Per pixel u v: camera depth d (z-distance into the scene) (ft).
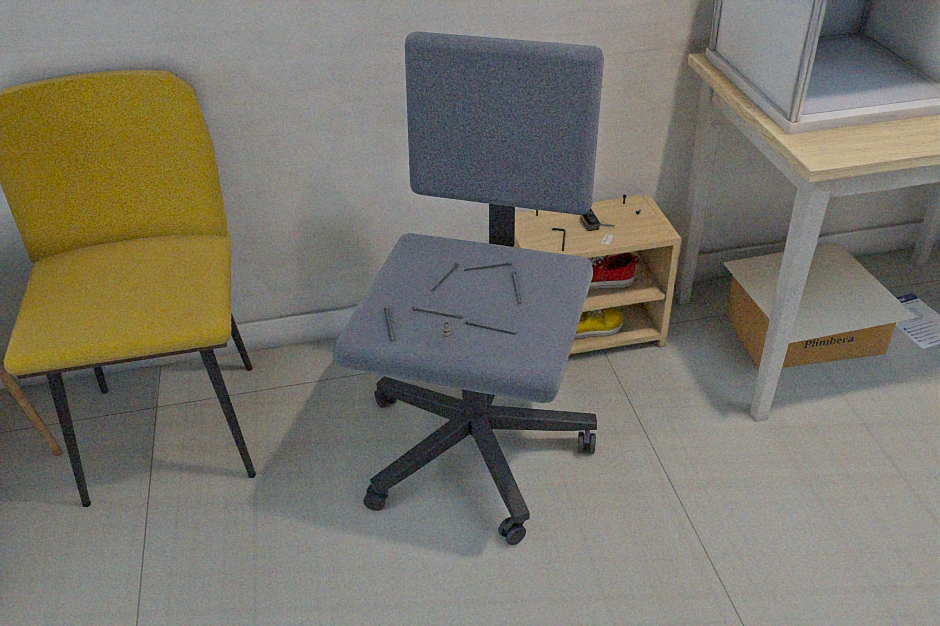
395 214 7.626
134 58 6.370
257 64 6.585
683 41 7.209
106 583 6.223
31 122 6.276
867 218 8.812
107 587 6.197
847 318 7.467
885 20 6.903
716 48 6.975
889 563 6.180
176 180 6.693
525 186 6.329
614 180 7.893
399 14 6.583
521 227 7.499
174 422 7.449
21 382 7.814
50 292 6.368
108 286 6.407
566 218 7.590
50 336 5.977
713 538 6.384
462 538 6.443
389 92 6.939
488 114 6.120
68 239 6.741
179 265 6.590
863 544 6.310
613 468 6.925
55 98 6.268
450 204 7.682
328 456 7.103
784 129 6.082
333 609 6.013
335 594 6.104
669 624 5.858
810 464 6.903
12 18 6.038
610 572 6.184
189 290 6.342
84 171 6.560
